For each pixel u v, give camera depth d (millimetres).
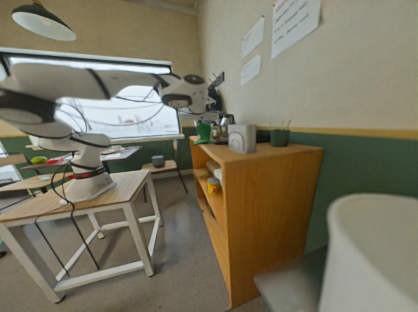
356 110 374
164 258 812
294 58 523
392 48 299
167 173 2044
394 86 305
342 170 430
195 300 613
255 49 729
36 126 424
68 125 514
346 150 411
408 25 275
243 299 588
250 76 803
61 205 543
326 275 258
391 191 336
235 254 484
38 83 305
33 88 313
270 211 477
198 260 791
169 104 462
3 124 1375
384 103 323
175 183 1829
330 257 239
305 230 585
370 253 163
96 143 606
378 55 320
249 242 489
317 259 417
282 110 621
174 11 1539
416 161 293
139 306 601
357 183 398
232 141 533
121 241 945
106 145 645
